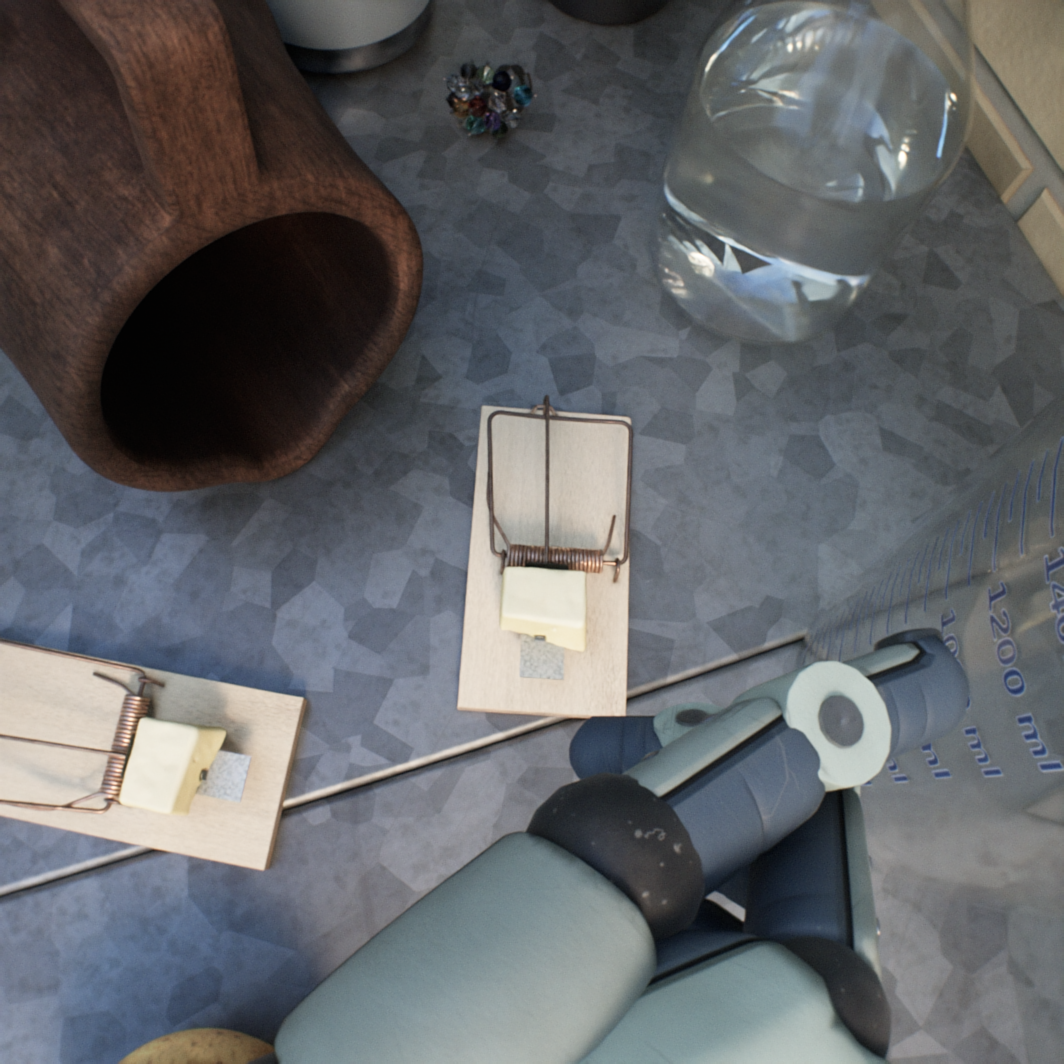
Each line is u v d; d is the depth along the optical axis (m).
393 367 0.304
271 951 0.239
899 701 0.099
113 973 0.234
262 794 0.247
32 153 0.187
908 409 0.309
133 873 0.243
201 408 0.268
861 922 0.085
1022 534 0.142
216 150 0.169
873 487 0.298
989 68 0.340
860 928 0.084
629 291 0.320
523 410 0.293
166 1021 0.231
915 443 0.305
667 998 0.073
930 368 0.316
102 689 0.254
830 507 0.295
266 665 0.266
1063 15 0.297
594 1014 0.069
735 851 0.086
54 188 0.185
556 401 0.302
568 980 0.070
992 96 0.343
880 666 0.101
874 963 0.083
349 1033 0.067
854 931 0.083
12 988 0.231
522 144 0.341
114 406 0.242
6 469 0.283
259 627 0.270
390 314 0.257
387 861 0.249
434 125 0.342
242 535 0.280
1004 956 0.248
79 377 0.192
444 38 0.359
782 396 0.308
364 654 0.269
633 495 0.292
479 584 0.272
